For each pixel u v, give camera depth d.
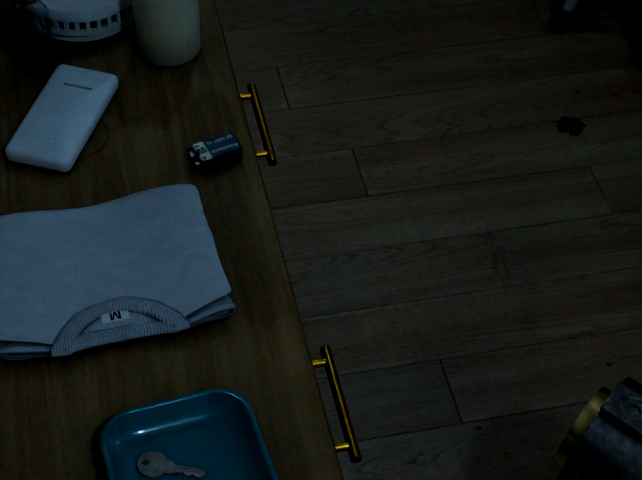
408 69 2.667
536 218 2.399
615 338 2.217
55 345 1.143
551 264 2.324
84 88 1.365
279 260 1.238
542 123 2.572
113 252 1.215
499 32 2.756
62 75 1.377
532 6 2.819
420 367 2.164
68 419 1.109
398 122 2.560
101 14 1.418
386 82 2.638
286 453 1.093
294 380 1.144
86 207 1.248
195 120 1.362
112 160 1.319
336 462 1.094
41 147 1.304
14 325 1.147
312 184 2.439
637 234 2.380
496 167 2.484
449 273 2.303
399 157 2.494
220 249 1.243
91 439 1.097
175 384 1.137
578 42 2.742
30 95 1.380
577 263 2.328
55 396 1.125
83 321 1.163
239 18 2.760
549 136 2.546
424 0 2.821
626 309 2.261
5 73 1.402
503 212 2.406
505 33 2.754
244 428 1.094
